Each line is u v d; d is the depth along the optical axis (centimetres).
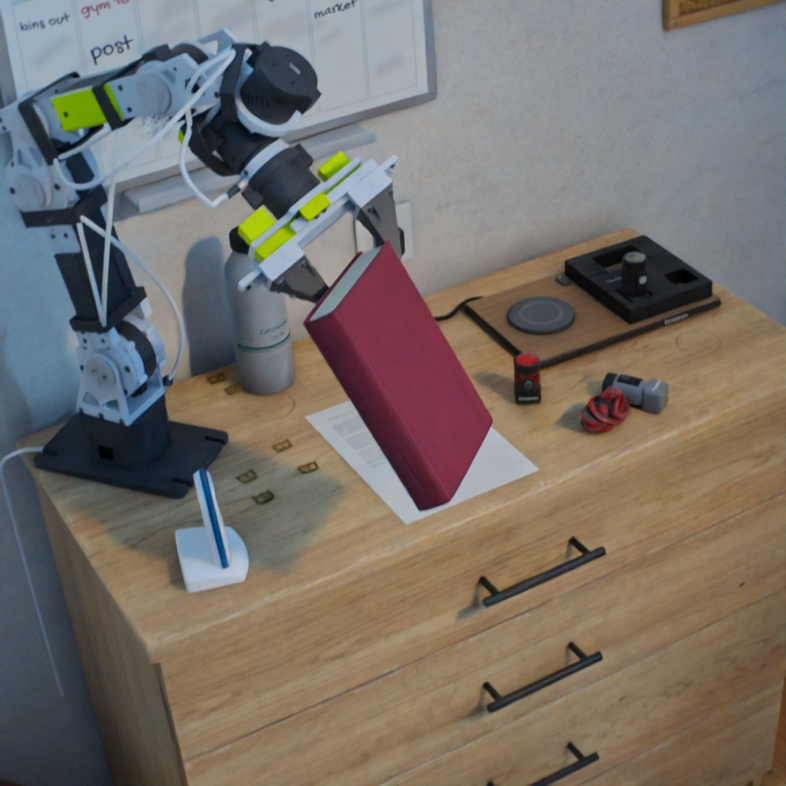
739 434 189.2
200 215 188.6
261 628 163.3
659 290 200.2
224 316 197.7
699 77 219.5
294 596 161.8
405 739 184.7
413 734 185.0
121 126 150.3
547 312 200.5
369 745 181.8
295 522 171.0
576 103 210.3
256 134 146.2
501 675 188.1
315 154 185.2
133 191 180.1
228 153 146.9
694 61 217.6
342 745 179.3
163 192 177.3
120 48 170.9
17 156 159.9
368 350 140.5
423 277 211.4
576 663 188.5
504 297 205.7
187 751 166.6
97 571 166.0
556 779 197.7
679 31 213.4
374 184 147.9
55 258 165.9
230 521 171.9
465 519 169.7
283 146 147.1
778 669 221.3
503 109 204.4
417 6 188.3
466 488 174.1
